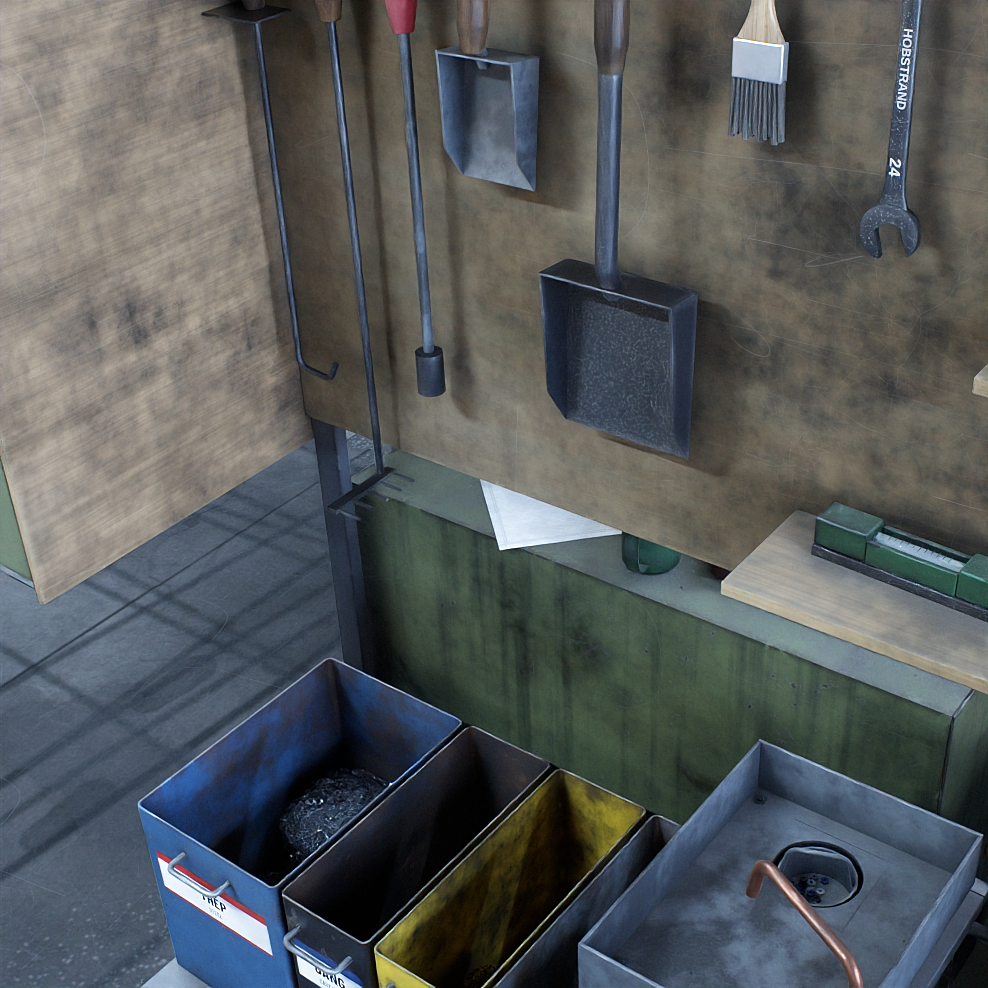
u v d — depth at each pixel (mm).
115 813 2753
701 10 1285
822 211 1302
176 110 1586
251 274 1751
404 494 1956
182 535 3544
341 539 1994
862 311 1324
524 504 1918
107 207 1551
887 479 1390
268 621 3237
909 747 1590
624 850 1742
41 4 1413
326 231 1718
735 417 1469
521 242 1539
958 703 1551
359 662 2104
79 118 1489
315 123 1647
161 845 1849
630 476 1596
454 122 1458
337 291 1754
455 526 1896
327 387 1849
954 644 1280
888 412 1355
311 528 3542
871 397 1359
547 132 1452
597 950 1384
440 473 1996
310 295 1788
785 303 1371
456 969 1803
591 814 1863
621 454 1589
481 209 1552
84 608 3311
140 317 1633
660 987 1305
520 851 1844
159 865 1882
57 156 1481
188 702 3016
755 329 1405
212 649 3162
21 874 2632
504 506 1917
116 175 1548
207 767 1932
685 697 1774
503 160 1456
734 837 1542
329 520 1992
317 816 2036
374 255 1686
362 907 1859
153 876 2614
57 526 1627
